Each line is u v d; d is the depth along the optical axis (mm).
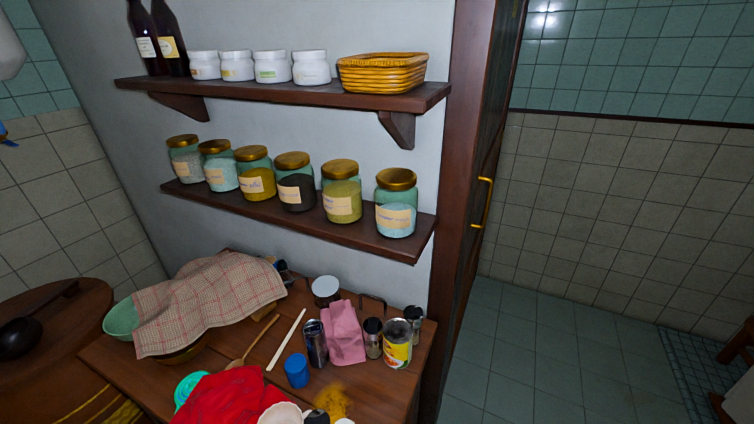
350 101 499
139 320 914
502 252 1935
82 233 1325
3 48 783
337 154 776
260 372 764
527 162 1613
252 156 747
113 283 1474
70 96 1205
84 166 1285
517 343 1650
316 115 748
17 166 1111
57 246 1258
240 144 921
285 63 620
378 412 686
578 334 1685
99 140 1309
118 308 887
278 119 808
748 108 1169
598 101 1362
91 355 831
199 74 688
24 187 1137
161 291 927
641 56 1232
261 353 820
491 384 1468
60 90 1176
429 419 1196
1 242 1113
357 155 750
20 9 1046
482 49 528
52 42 1110
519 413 1355
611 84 1315
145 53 757
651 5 1154
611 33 1239
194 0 746
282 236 1050
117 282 1490
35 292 1115
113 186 1394
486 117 681
